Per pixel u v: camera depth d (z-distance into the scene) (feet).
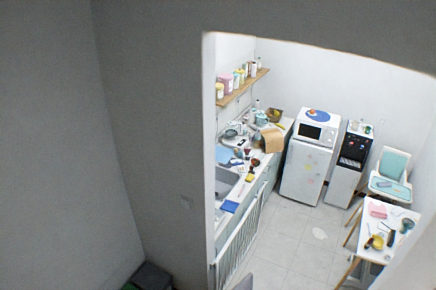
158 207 5.366
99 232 5.224
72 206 4.419
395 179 9.009
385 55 2.180
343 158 9.673
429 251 2.844
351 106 9.334
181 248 5.798
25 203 3.513
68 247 4.511
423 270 3.017
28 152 3.401
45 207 3.882
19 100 3.070
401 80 7.940
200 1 2.804
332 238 9.106
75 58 3.697
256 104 10.925
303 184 9.993
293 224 9.713
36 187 3.653
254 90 11.008
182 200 4.727
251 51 9.814
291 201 10.722
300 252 8.664
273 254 8.626
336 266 8.117
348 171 9.382
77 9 3.416
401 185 7.751
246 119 10.498
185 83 3.486
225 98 7.651
